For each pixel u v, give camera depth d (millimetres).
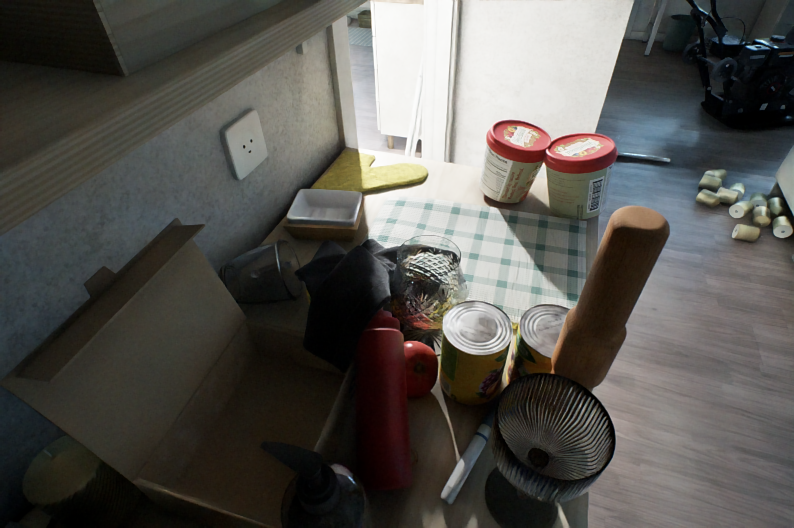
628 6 1524
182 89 232
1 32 239
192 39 266
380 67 2459
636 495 1289
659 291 1871
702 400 1503
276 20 302
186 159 576
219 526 425
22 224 406
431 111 1954
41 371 319
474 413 519
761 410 1472
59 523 443
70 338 342
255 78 672
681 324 1741
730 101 2795
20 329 424
